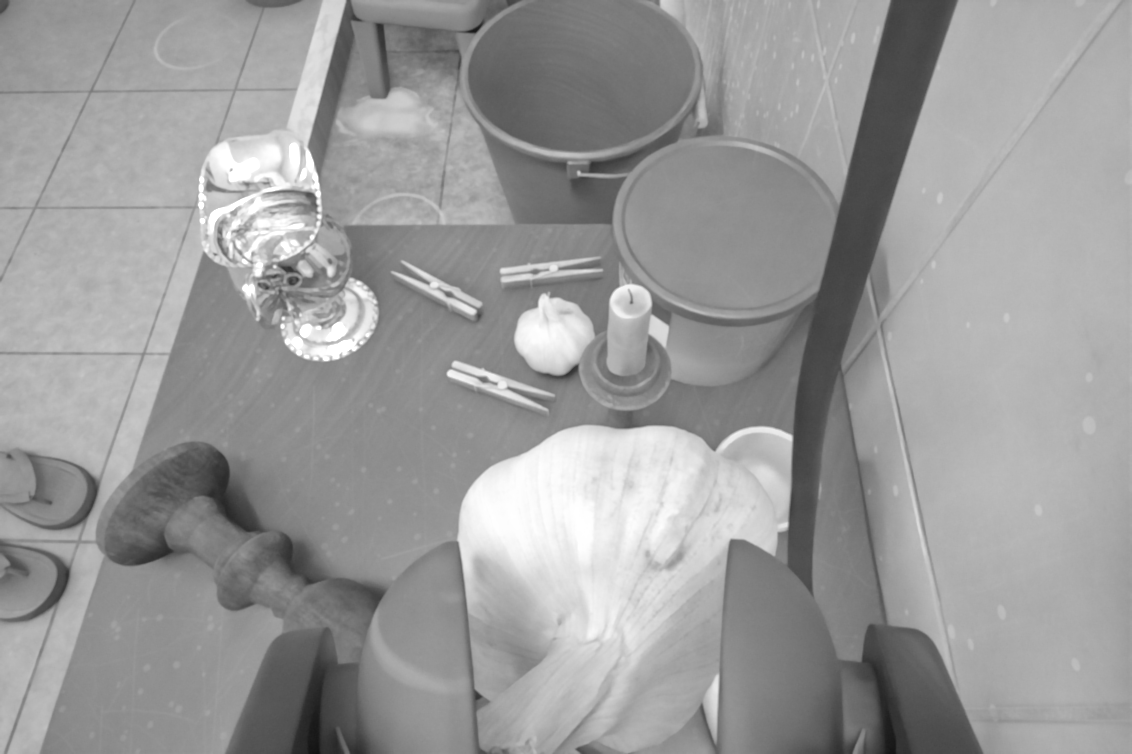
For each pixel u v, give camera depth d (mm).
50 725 366
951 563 309
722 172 396
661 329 395
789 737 65
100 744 361
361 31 1167
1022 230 259
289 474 426
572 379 449
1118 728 210
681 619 100
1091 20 224
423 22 1127
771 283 360
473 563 110
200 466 377
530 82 1031
